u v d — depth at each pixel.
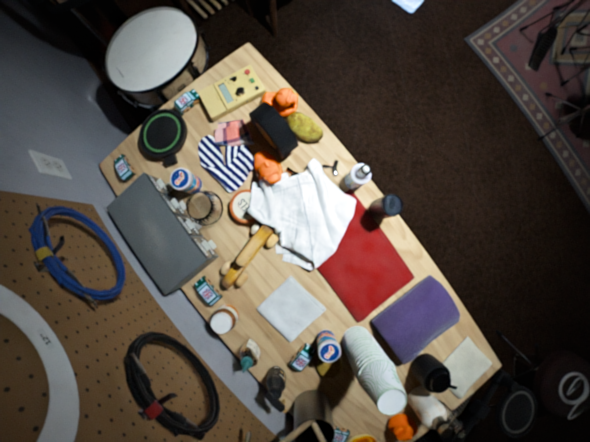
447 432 0.581
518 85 1.706
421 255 0.791
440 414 0.636
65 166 0.629
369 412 0.774
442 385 0.646
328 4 1.726
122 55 0.901
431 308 0.711
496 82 1.712
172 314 0.681
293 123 0.756
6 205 0.375
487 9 1.734
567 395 1.166
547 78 1.711
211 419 0.424
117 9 1.655
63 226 0.485
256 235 0.696
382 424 0.773
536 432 1.625
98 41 1.602
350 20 1.721
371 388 0.488
